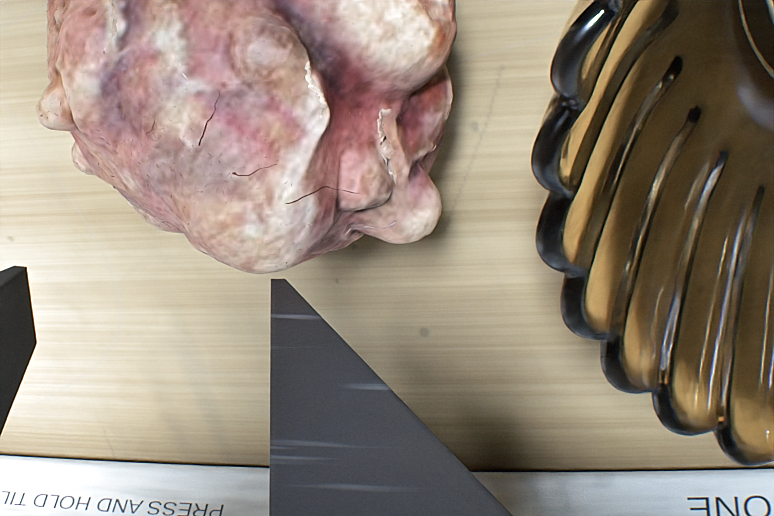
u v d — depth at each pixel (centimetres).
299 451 7.8
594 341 25.8
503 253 24.4
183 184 15.6
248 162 15.2
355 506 7.1
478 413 28.6
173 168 15.7
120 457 33.5
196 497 30.5
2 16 22.5
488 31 20.5
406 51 15.6
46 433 33.5
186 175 15.5
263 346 28.3
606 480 27.7
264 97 15.4
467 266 24.9
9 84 23.8
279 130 15.3
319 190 15.7
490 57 20.9
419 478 7.4
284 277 26.4
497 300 25.5
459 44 20.8
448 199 23.6
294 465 7.6
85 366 30.5
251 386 29.6
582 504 27.3
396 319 26.6
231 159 15.2
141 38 15.5
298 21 15.7
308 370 9.1
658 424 27.5
